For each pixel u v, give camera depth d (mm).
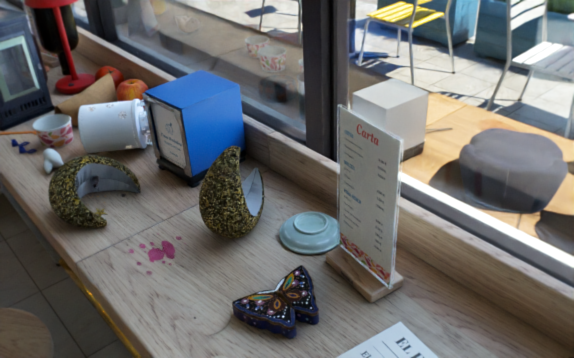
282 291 704
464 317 683
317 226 816
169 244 823
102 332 2062
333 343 657
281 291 704
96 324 2097
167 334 679
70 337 2048
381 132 614
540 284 632
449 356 635
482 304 700
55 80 1378
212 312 706
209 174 765
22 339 1074
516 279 656
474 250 689
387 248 681
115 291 745
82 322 2108
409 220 760
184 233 845
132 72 1300
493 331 663
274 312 674
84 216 843
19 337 1079
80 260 804
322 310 702
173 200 920
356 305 707
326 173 865
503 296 682
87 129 1008
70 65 1303
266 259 787
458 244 706
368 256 726
